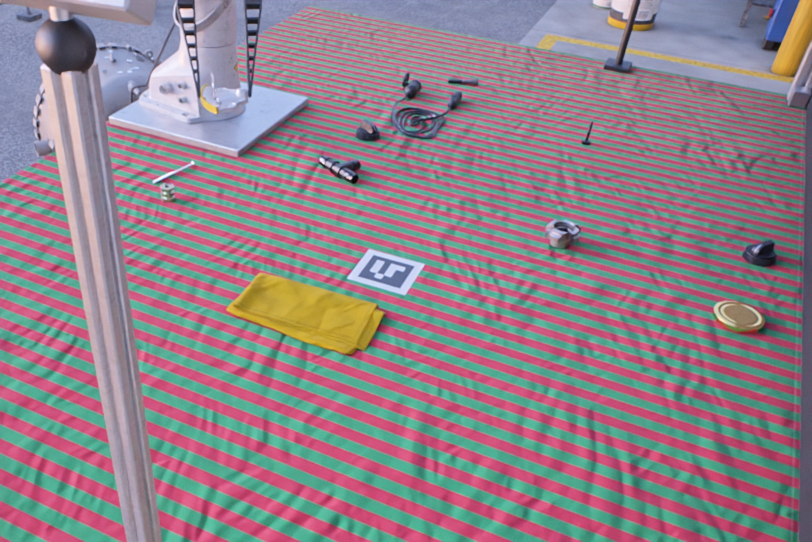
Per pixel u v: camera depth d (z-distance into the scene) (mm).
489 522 854
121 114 1598
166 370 1027
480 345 1089
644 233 1338
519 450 938
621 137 1635
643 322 1143
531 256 1270
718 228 1360
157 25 4483
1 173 3070
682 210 1404
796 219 1393
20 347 1052
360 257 1250
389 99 1747
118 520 839
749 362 1081
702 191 1463
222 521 843
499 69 1914
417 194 1416
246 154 1515
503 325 1126
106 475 887
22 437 927
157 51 4162
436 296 1175
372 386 1017
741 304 1170
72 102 376
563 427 971
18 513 842
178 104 1602
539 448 942
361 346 1073
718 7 5144
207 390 1000
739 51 4486
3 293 1143
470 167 1505
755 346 1109
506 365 1058
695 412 1000
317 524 844
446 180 1461
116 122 1587
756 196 1455
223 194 1391
